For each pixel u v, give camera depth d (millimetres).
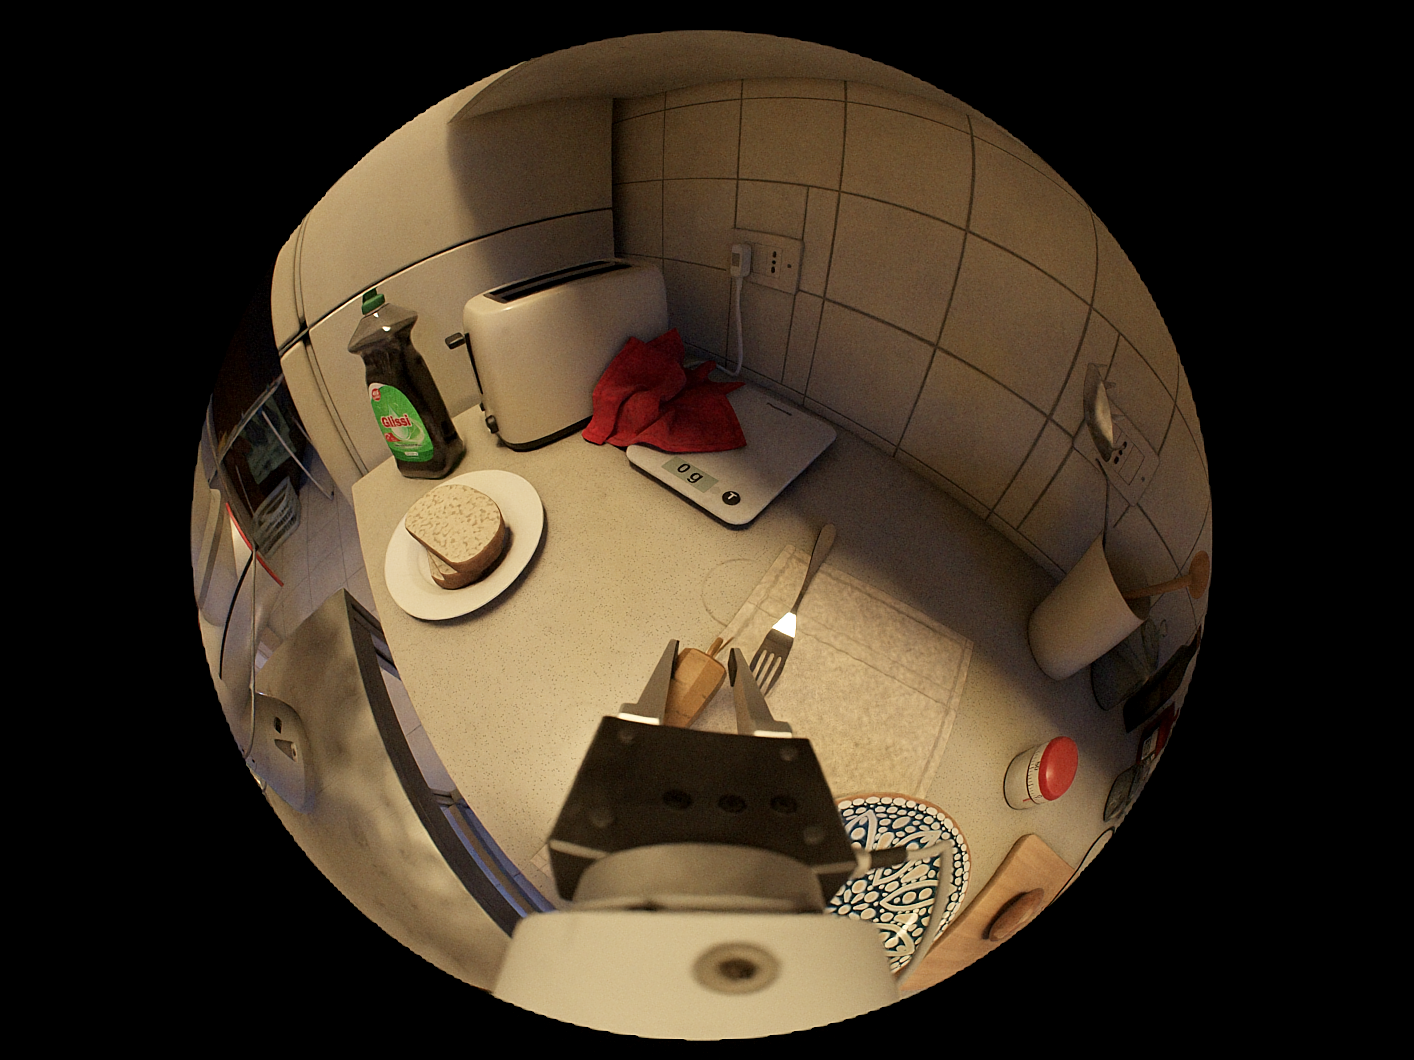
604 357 434
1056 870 98
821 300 413
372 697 251
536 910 560
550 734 255
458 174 259
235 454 762
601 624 317
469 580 320
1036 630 290
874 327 386
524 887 683
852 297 381
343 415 372
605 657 299
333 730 207
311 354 274
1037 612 301
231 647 91
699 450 426
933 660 294
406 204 237
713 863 56
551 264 493
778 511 403
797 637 312
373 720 228
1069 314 192
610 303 390
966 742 245
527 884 693
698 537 378
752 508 380
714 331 571
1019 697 263
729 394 514
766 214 373
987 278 246
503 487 396
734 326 537
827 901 66
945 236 248
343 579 1298
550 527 381
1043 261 178
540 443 454
